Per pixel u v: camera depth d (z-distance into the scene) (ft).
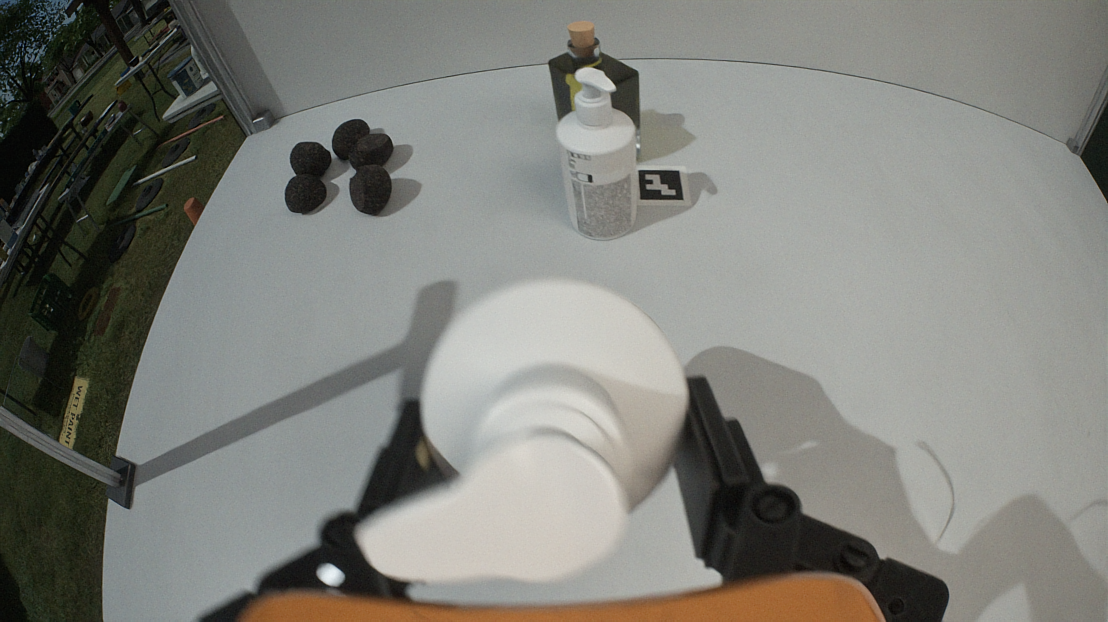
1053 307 0.989
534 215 1.544
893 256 1.259
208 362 1.464
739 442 0.336
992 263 1.159
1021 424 0.854
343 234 1.654
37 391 5.255
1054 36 0.860
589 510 0.188
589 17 1.804
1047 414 0.822
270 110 2.236
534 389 0.255
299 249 1.661
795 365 1.151
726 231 1.403
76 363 5.295
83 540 3.628
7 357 6.304
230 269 1.692
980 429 0.907
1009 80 1.337
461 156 1.762
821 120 1.627
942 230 1.272
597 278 1.384
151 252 6.284
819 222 1.370
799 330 1.199
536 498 0.189
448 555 0.187
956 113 1.605
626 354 0.341
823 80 1.779
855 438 1.015
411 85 2.142
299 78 2.067
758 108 1.698
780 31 1.697
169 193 7.257
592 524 0.188
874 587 0.195
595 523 0.187
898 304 1.173
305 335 1.447
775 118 1.655
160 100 11.214
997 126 1.536
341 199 1.762
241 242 1.765
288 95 2.159
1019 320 1.022
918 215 1.322
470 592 0.990
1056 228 1.147
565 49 1.968
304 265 1.611
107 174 9.270
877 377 1.081
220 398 1.374
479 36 1.918
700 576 0.931
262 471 1.217
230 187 2.024
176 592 1.005
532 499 0.189
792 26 1.655
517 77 2.012
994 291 1.105
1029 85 1.268
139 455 1.299
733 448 0.297
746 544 0.234
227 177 2.088
